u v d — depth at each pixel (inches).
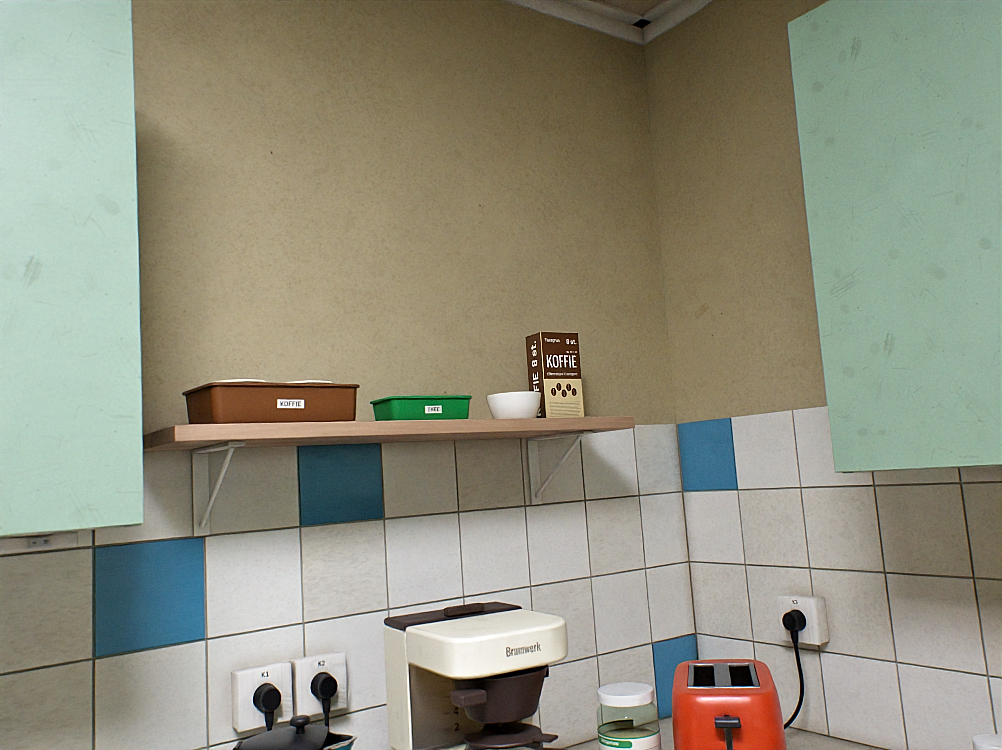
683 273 77.28
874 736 61.96
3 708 45.77
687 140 77.17
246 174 57.51
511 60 72.19
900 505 60.53
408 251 63.93
